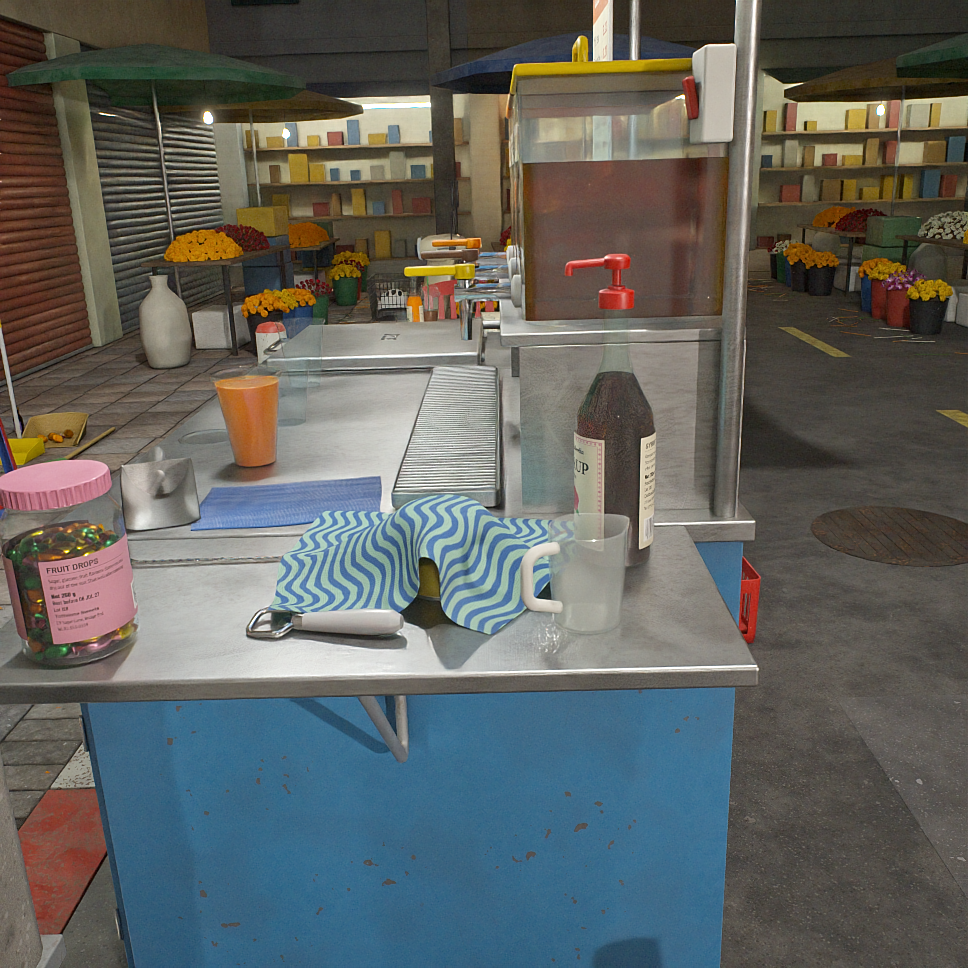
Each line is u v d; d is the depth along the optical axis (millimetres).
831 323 8085
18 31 6922
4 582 3242
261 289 9035
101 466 792
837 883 1759
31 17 6977
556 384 1051
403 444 1401
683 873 1208
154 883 1216
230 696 758
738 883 1767
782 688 2426
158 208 9710
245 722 1143
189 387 6315
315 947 1246
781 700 2371
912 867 1794
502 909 1226
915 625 2736
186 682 755
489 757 1157
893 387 5681
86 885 1814
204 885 1216
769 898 1728
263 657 786
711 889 1216
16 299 6798
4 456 4108
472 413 1472
